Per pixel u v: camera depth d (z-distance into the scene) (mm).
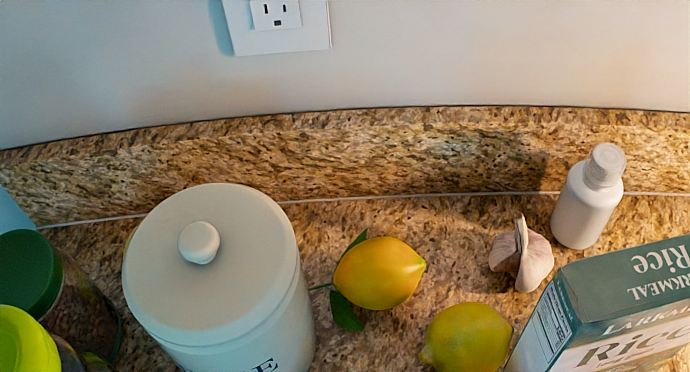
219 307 376
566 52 442
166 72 433
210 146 490
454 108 493
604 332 357
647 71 459
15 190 506
